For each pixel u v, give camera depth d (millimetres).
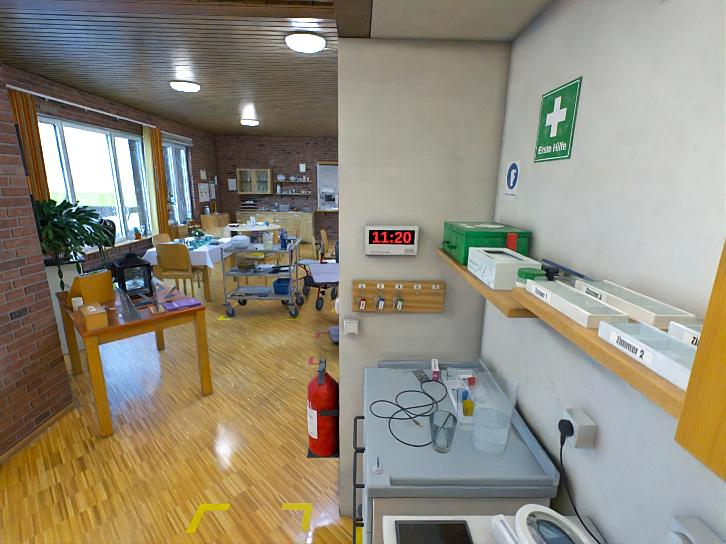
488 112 1392
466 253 1156
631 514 739
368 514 981
